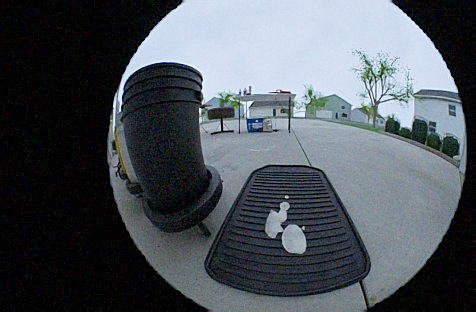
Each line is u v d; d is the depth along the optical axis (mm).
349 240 198
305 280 105
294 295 65
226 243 184
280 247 201
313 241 219
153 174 95
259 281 100
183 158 170
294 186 474
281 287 90
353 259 133
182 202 157
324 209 332
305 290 78
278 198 400
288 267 146
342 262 135
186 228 126
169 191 129
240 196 389
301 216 309
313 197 399
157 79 63
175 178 146
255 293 65
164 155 120
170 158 135
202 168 252
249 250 181
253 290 70
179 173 158
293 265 151
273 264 151
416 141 1519
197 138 230
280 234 246
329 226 263
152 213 76
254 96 1727
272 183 500
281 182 503
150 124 81
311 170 630
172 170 140
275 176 554
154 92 69
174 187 142
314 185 478
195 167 213
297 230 255
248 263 145
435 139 784
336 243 200
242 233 230
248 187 458
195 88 171
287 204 363
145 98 53
